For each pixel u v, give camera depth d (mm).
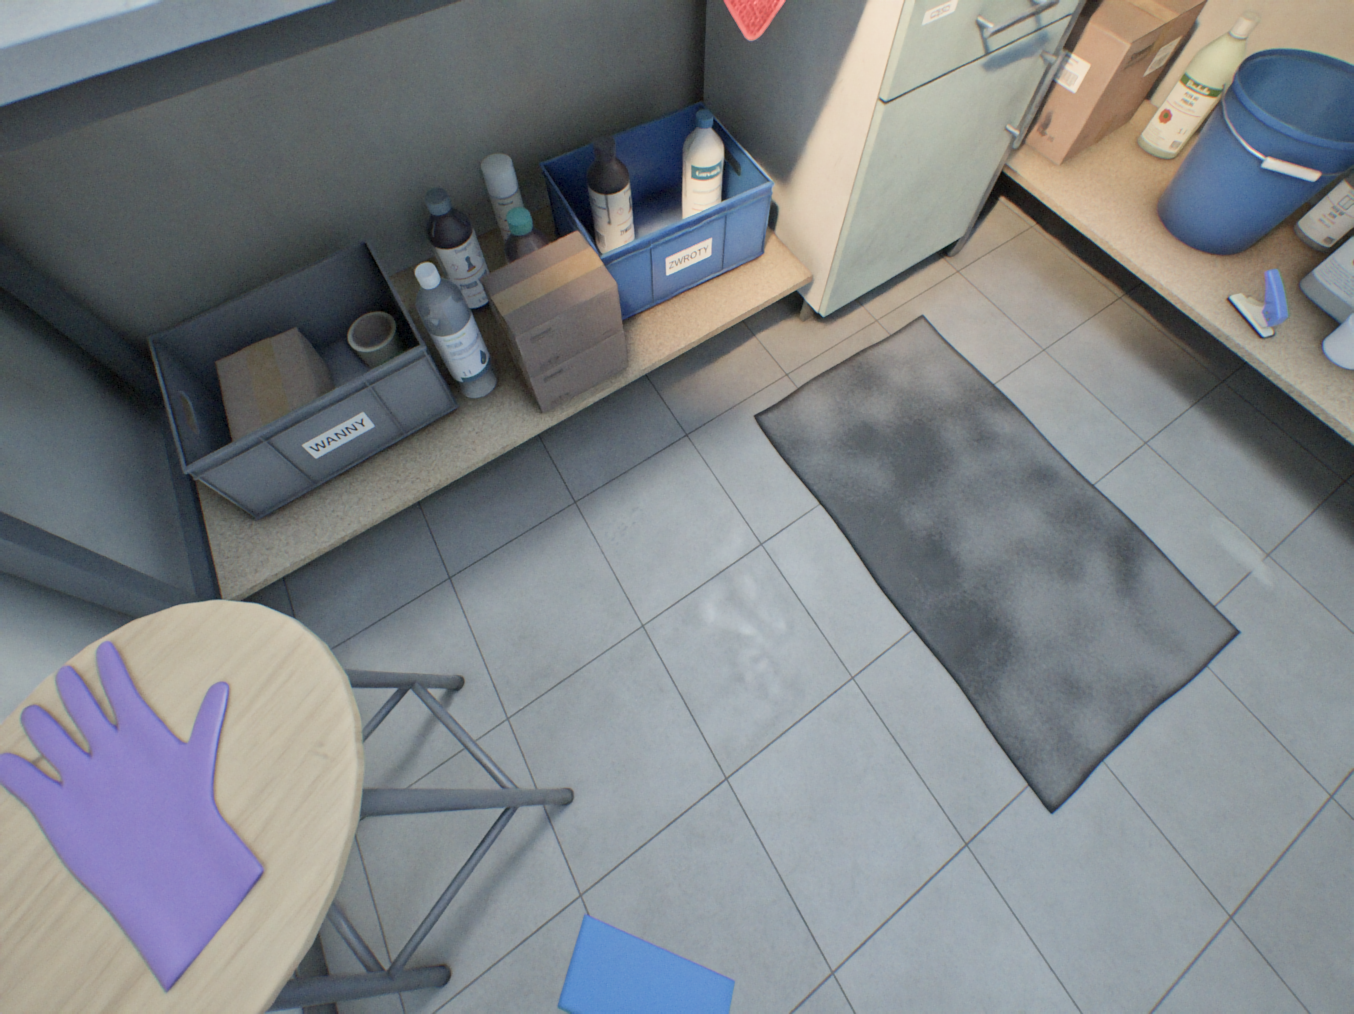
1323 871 912
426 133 1128
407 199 1197
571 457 1257
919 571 1130
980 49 946
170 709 438
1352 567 1132
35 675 660
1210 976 855
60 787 413
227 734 430
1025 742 993
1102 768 979
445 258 1070
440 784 977
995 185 1640
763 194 1118
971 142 1134
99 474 923
